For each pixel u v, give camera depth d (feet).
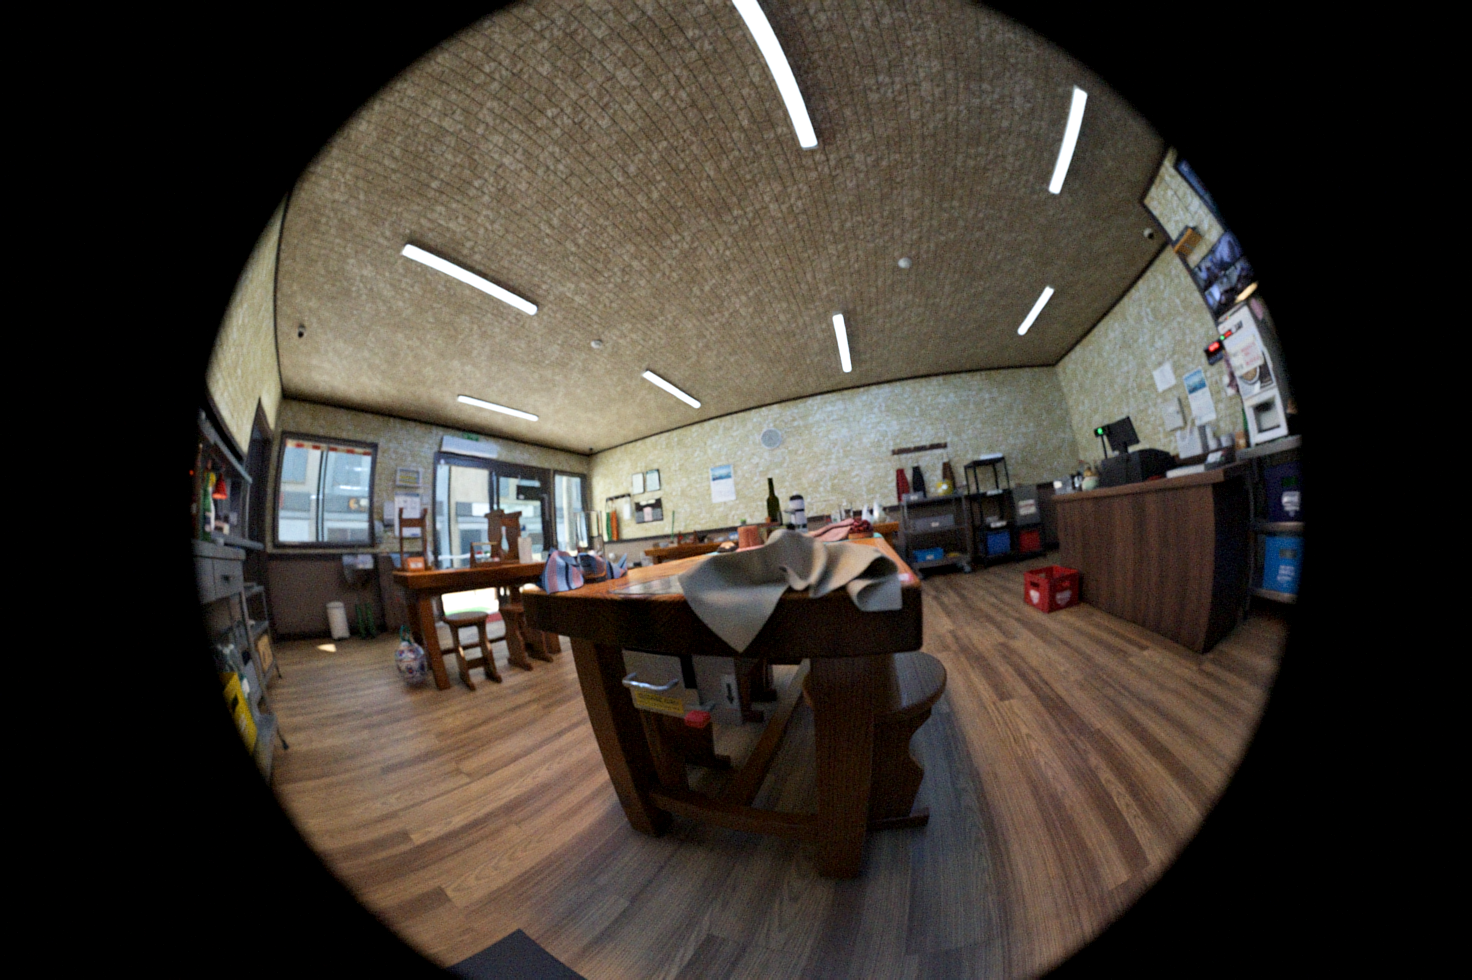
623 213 3.963
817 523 13.783
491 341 6.326
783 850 1.535
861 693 1.264
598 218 3.912
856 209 4.289
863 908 0.808
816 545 1.341
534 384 9.285
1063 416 9.718
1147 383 4.179
